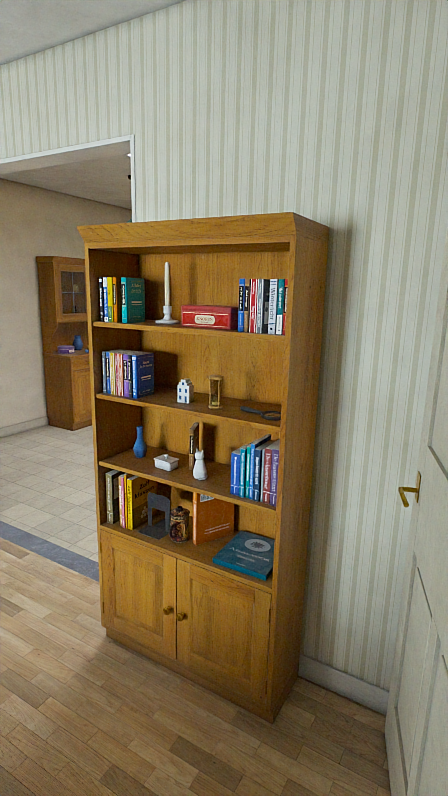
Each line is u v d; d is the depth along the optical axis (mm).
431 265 1490
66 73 2102
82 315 5532
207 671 1895
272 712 1797
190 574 1844
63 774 1603
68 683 1972
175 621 1937
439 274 1483
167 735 1753
